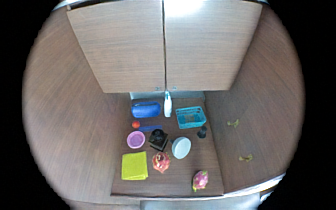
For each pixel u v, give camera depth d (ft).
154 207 4.121
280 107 1.005
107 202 1.953
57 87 1.129
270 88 1.131
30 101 0.823
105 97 2.149
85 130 1.569
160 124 3.111
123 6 1.134
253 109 1.414
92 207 1.449
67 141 1.236
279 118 1.015
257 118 1.339
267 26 1.075
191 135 2.880
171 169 2.408
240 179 1.618
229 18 1.193
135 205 3.506
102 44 1.429
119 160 2.556
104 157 2.025
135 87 1.950
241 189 1.500
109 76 1.792
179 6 1.137
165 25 1.277
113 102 2.472
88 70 1.658
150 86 1.930
